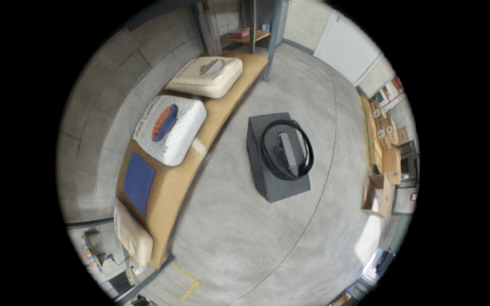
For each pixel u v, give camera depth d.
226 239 0.569
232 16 0.347
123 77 0.209
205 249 0.562
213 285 0.497
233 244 0.562
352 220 0.497
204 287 0.491
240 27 0.570
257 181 0.507
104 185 0.335
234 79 0.422
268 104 0.679
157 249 0.366
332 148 0.608
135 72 0.262
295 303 0.346
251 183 0.612
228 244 0.563
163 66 0.413
